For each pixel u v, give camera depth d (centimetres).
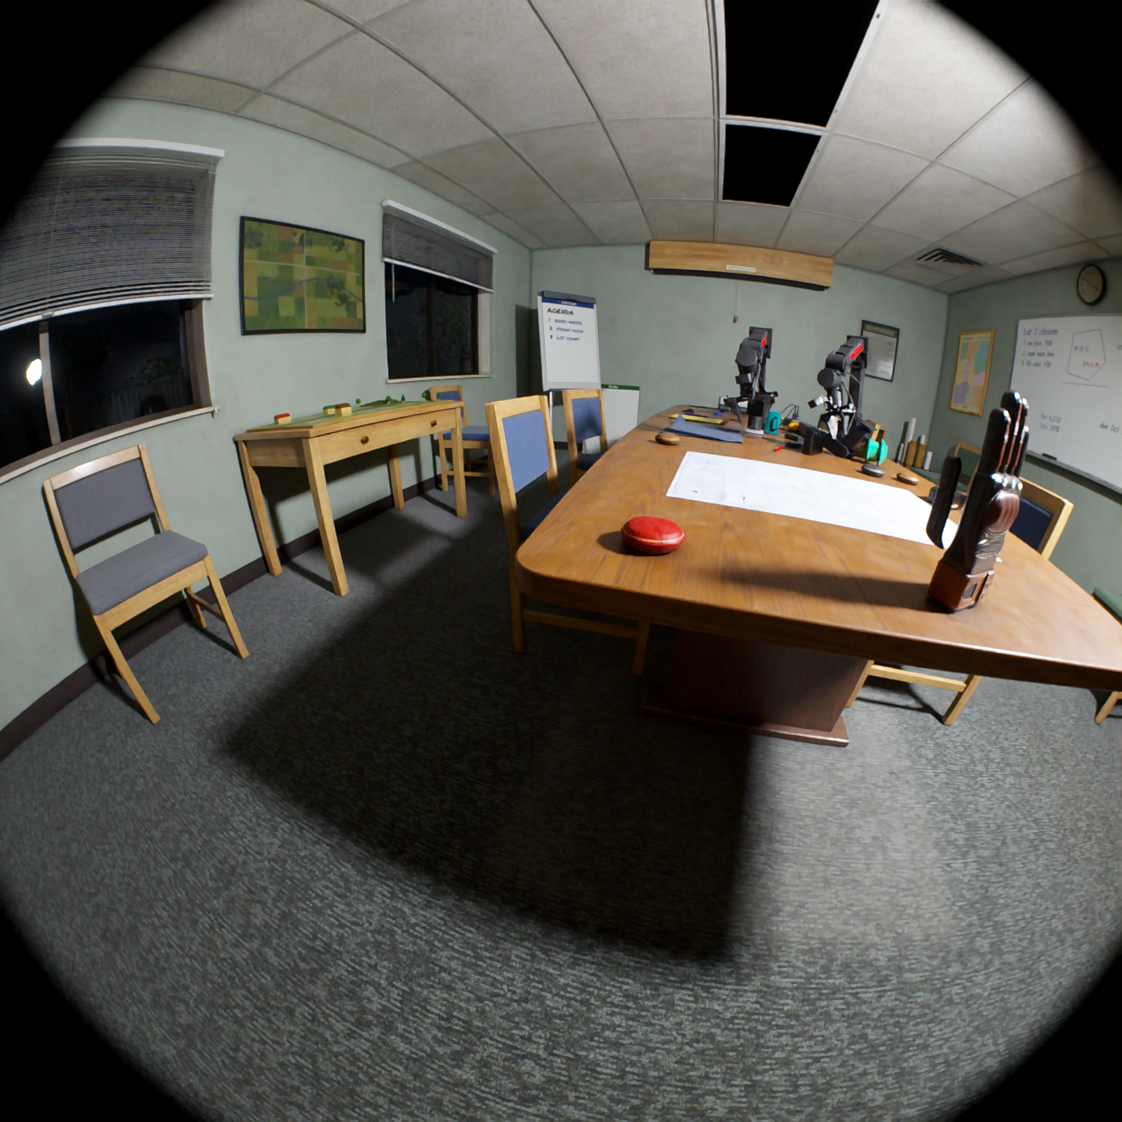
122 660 78.9
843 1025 37.1
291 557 202.1
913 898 57.0
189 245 103.0
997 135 52.3
